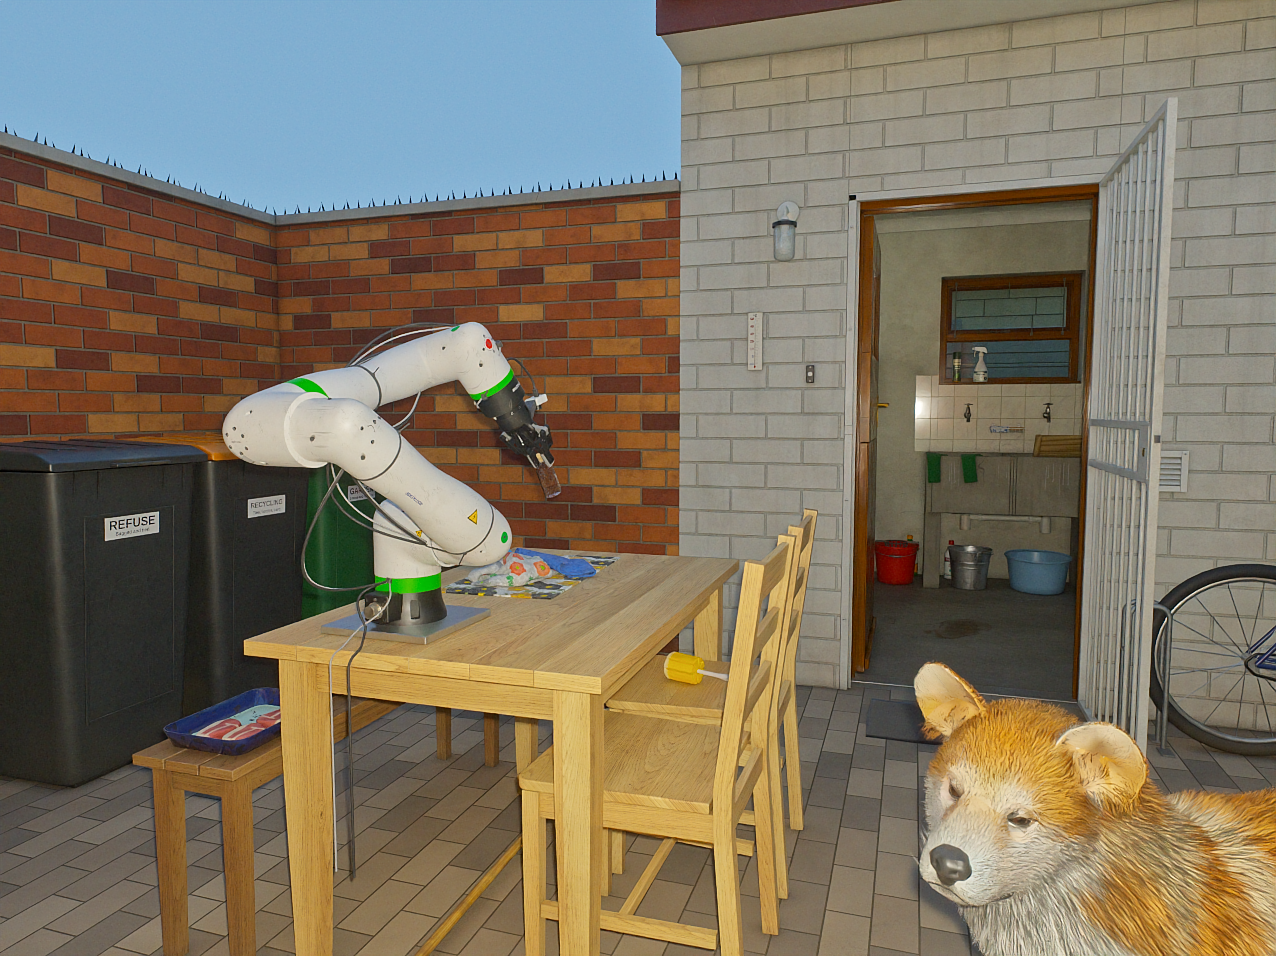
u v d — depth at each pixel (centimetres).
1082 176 313.5
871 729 310.4
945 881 88.3
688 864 218.6
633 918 162.5
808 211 345.4
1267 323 299.0
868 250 361.7
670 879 211.6
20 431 308.5
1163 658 295.6
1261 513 303.7
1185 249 305.1
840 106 338.5
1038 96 316.1
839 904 200.8
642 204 367.2
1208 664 312.5
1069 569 572.5
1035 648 417.0
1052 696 345.4
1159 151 237.3
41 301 315.3
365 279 413.9
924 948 184.4
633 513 379.2
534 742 273.5
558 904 167.2
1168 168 227.9
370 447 134.5
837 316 344.9
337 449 131.9
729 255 356.9
